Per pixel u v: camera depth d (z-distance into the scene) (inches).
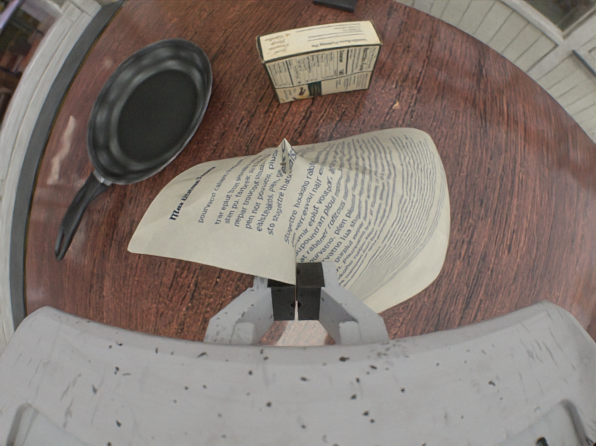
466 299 9.64
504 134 9.54
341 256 4.34
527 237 9.21
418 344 2.08
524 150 9.32
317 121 10.77
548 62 22.44
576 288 8.18
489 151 9.68
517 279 9.22
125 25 12.84
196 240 3.62
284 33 7.50
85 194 10.40
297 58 7.66
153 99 11.67
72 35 13.70
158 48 10.68
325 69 8.50
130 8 13.00
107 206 12.03
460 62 9.92
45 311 2.20
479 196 9.72
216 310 11.03
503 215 9.50
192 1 12.08
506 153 9.52
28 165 14.60
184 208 4.08
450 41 9.99
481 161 9.74
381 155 6.41
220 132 11.29
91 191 10.49
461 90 9.92
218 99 11.39
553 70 23.00
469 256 9.71
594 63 12.79
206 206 4.02
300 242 4.22
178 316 11.26
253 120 11.12
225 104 11.33
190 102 11.40
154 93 11.69
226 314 2.95
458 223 9.84
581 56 14.27
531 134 9.22
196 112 11.25
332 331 3.43
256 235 3.65
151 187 11.66
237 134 11.19
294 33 7.46
